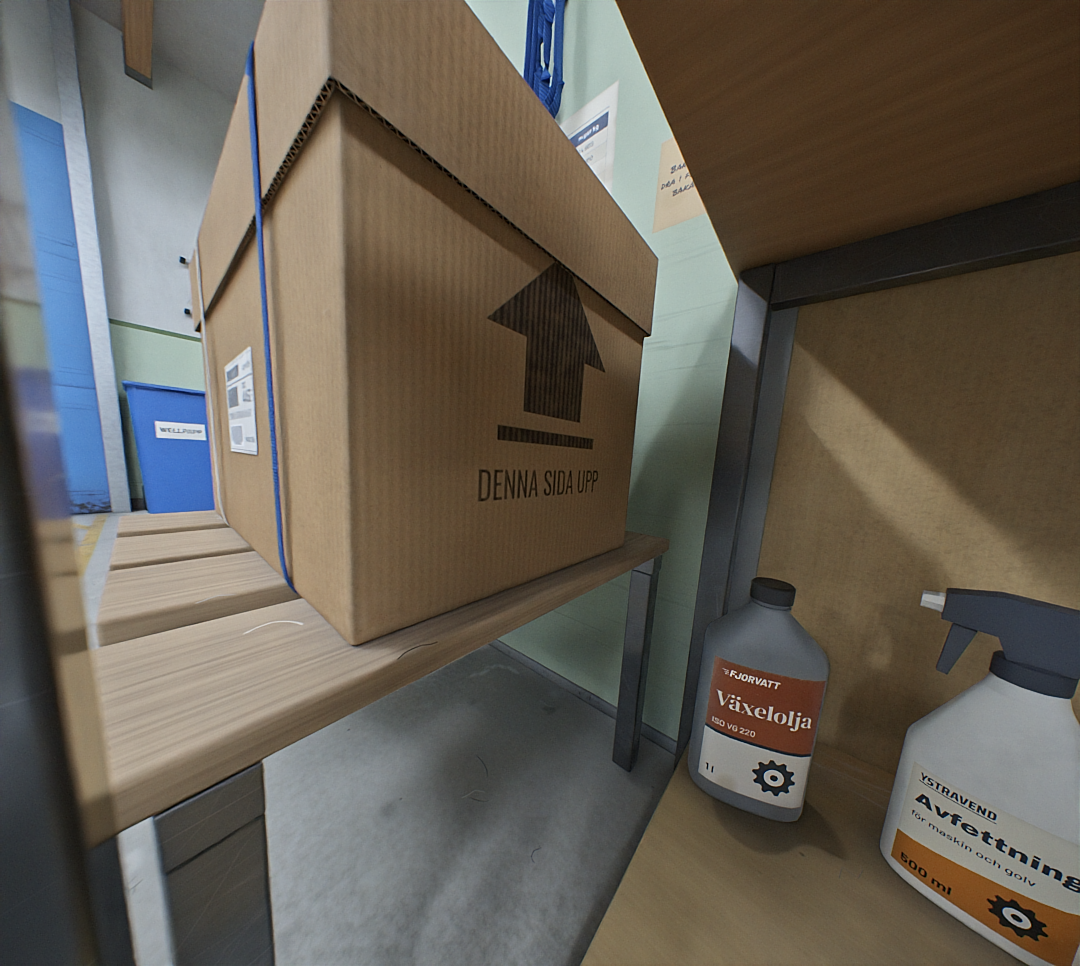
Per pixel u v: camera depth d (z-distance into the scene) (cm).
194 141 252.3
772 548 51.5
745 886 28.2
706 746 35.4
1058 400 34.6
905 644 43.0
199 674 18.4
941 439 39.8
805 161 29.1
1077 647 23.0
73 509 223.8
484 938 38.3
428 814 51.1
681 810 34.1
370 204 18.7
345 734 64.5
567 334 33.7
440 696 75.9
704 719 35.5
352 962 36.0
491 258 25.5
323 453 22.1
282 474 28.9
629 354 44.0
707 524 50.7
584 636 75.6
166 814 13.5
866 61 21.8
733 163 29.7
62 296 212.8
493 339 26.7
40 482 5.1
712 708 34.8
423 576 24.7
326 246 19.3
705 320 55.2
